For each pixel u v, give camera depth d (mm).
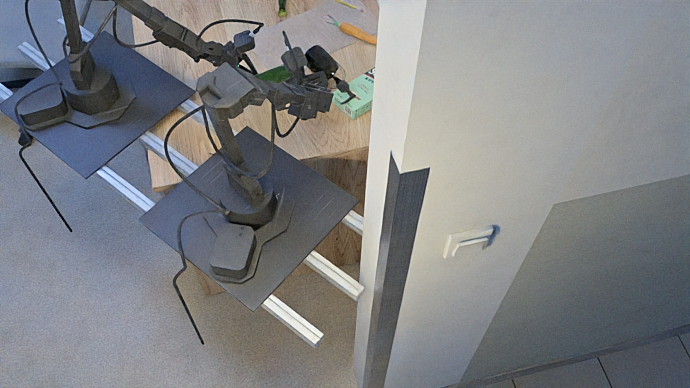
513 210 1151
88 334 2234
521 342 1853
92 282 2340
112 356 2192
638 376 2157
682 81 938
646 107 973
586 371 2167
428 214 1088
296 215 1588
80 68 1632
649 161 1121
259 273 1503
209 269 1498
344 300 2303
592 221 1272
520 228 1221
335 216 1587
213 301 2301
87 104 1715
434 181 1003
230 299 2305
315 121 1796
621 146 1053
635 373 2163
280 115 1808
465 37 753
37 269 2368
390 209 1072
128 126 1738
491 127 919
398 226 1094
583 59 841
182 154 1733
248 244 1483
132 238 2438
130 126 1738
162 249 2413
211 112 1241
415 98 823
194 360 2185
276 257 1525
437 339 1651
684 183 1231
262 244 1536
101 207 2512
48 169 2609
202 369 2169
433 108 849
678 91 958
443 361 1826
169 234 1559
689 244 1520
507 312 1605
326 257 2259
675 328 2164
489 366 1986
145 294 2315
